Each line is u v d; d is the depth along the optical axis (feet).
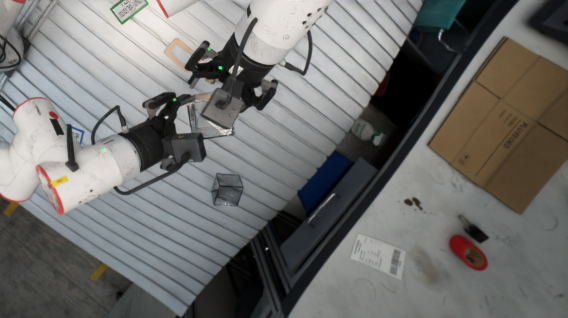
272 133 2.688
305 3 0.928
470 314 2.127
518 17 2.224
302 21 0.982
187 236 2.644
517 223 2.154
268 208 2.653
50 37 2.723
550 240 2.151
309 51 1.188
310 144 2.684
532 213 2.158
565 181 2.169
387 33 2.740
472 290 2.133
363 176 2.463
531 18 2.223
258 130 2.729
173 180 2.670
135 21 2.756
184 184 2.669
